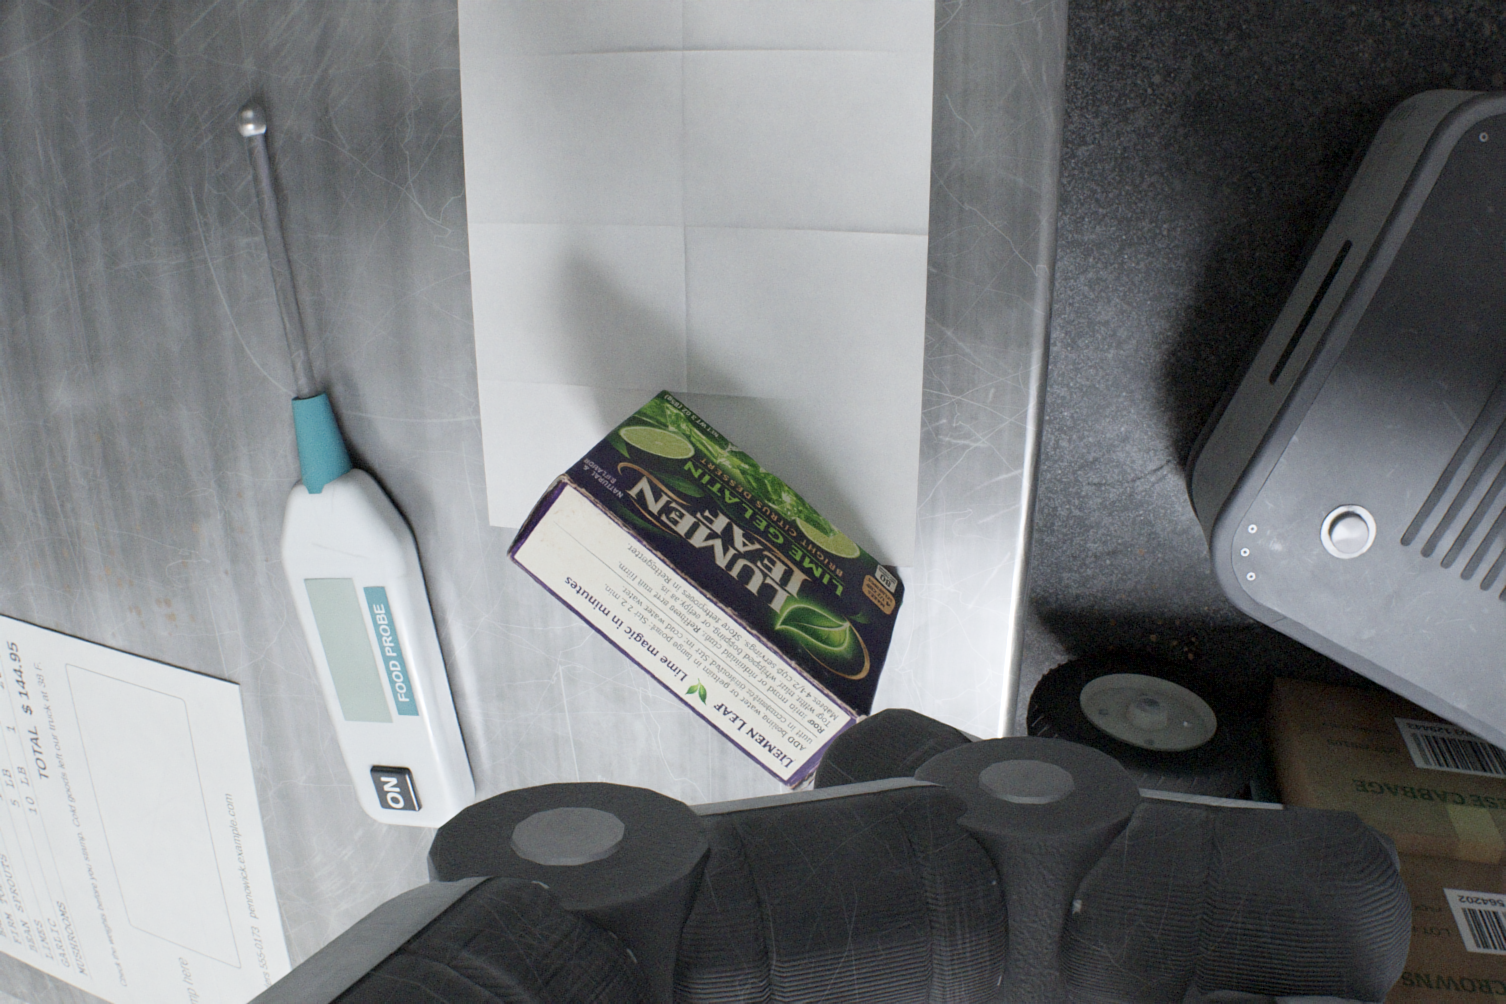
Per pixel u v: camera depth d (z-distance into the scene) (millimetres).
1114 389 1162
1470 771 1041
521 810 95
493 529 340
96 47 317
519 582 344
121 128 325
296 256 325
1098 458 1190
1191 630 1229
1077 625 1259
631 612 252
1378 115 935
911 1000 89
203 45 309
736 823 94
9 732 436
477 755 372
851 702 250
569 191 298
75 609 400
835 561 295
